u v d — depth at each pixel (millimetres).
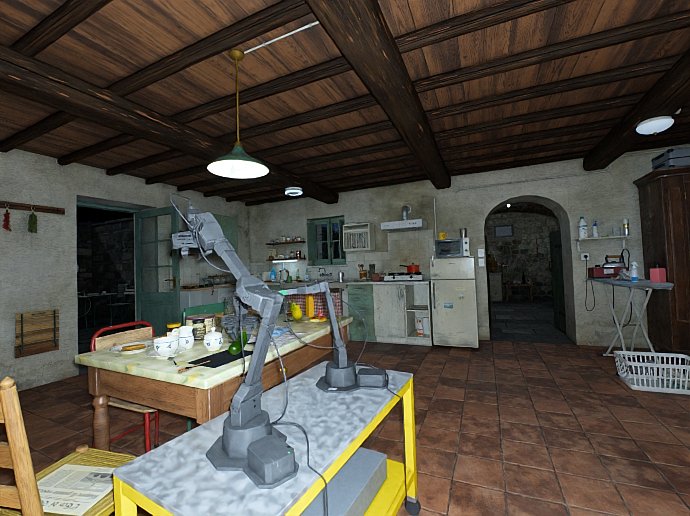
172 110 2500
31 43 1590
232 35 1635
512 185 4264
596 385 2659
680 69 1894
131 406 1566
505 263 8655
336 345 1292
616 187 3774
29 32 1580
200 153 2840
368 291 4518
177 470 772
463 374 3086
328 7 1272
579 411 2227
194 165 3845
